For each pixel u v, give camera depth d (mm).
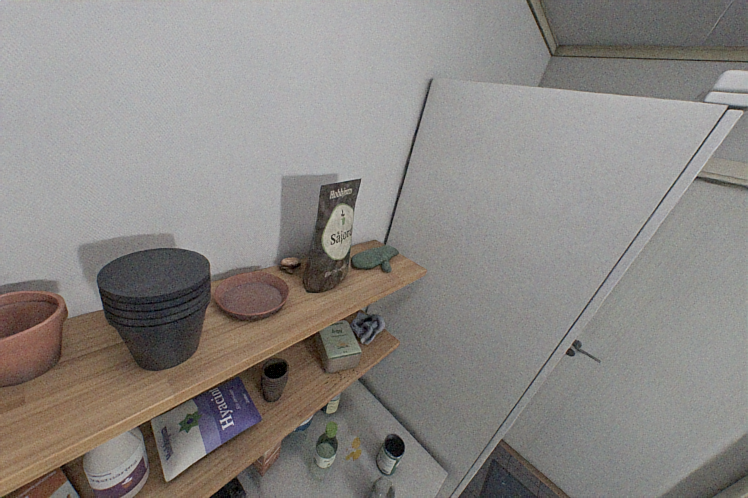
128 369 342
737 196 1098
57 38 280
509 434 1935
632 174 505
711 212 1150
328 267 553
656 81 1141
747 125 1009
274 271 608
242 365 391
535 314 659
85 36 292
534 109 590
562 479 1742
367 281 658
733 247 1126
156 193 402
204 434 496
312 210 644
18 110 282
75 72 298
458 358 827
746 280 1118
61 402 295
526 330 679
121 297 276
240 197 499
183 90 372
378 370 1088
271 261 621
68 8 277
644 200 500
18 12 258
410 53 651
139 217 399
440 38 705
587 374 1552
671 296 1272
